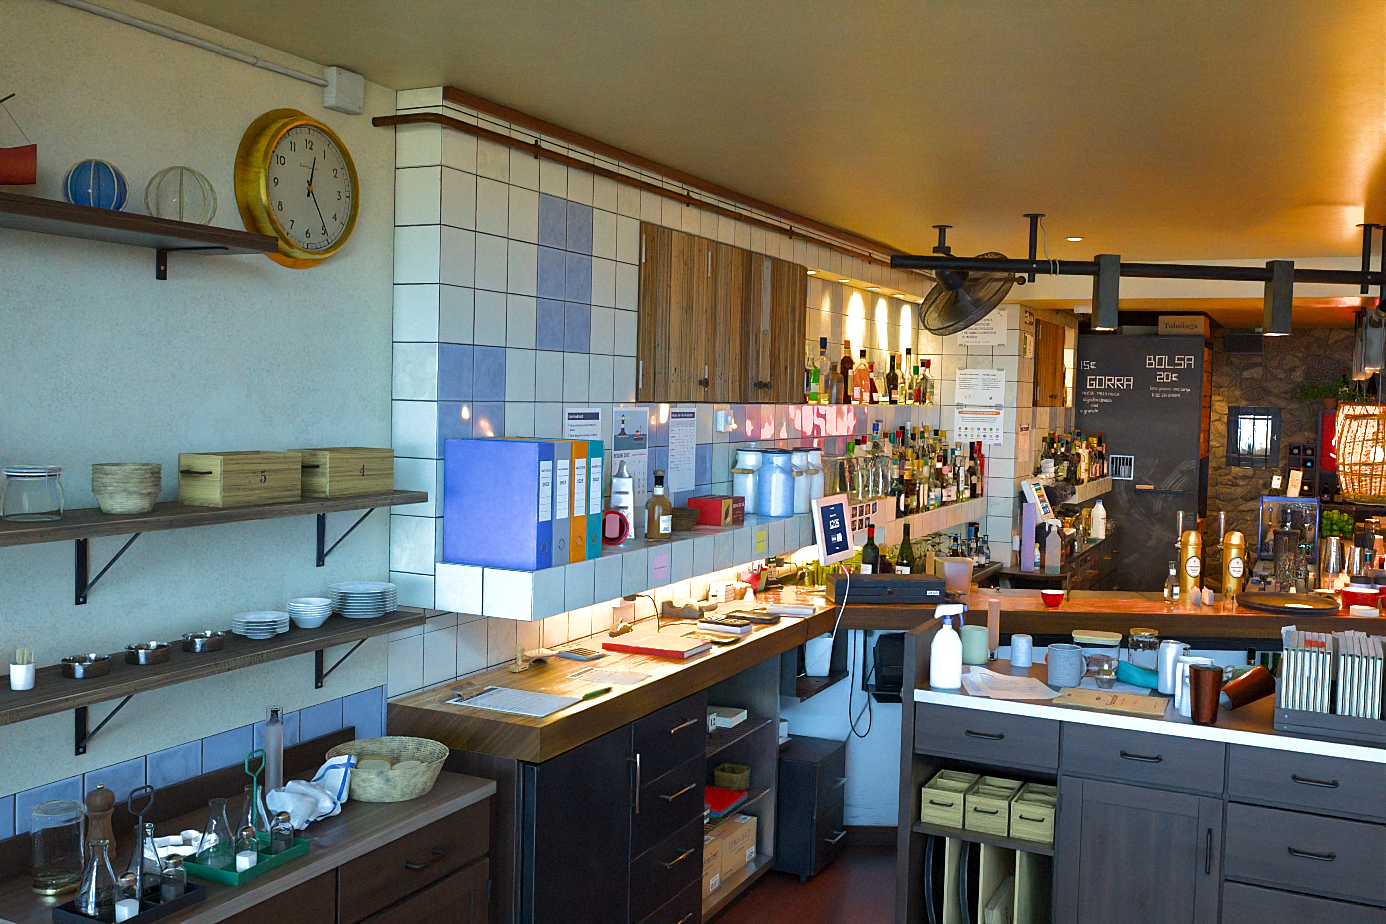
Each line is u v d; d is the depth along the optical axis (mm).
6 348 2342
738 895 4589
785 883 4783
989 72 2954
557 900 3295
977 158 4013
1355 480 5185
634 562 3610
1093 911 3600
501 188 3466
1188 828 3481
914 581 5168
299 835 2633
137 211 2588
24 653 2264
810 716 5198
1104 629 5087
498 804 3208
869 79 3049
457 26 2688
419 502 3073
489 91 3272
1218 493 11699
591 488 3393
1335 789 3311
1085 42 2687
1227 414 11653
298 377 3016
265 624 2731
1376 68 2830
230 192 2805
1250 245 6003
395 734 3348
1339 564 6503
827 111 3404
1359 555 6439
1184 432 9686
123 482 2396
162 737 2701
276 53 2909
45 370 2416
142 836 2224
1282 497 7939
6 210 2106
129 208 2570
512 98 3345
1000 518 7420
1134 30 2591
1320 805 3328
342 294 3139
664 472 3847
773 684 4717
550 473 3208
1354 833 3294
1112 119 3411
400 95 3279
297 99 2974
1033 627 5080
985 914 3788
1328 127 3438
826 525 4785
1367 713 3341
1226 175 4195
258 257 2887
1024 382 7528
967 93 3163
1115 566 9758
